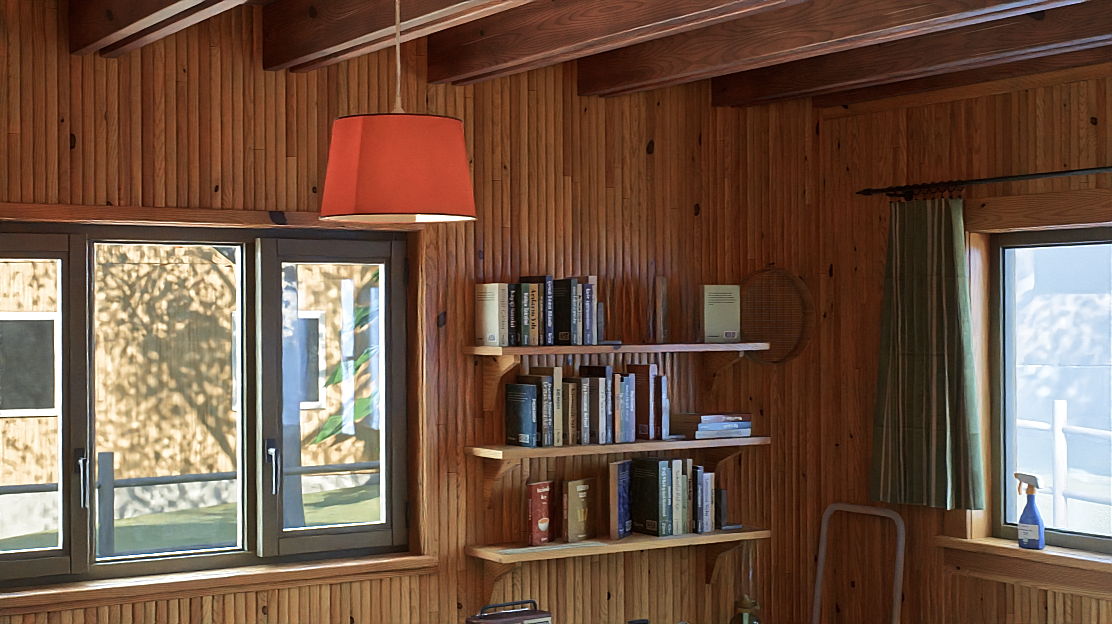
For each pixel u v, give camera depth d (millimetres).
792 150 5630
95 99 4348
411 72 4847
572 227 5152
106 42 4118
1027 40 4304
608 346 4936
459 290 4931
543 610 5085
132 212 4378
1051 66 4796
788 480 5613
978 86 5097
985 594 5099
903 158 5393
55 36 4291
